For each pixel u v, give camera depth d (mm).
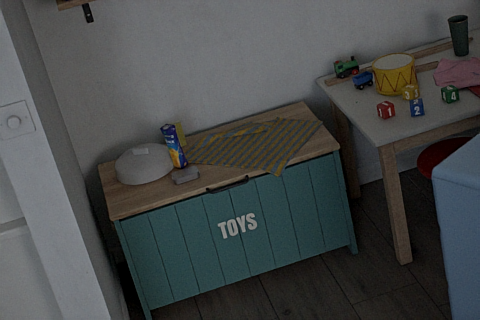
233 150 3311
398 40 3617
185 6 3361
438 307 3048
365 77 3373
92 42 3335
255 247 3296
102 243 3405
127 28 3344
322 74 3600
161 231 3181
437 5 3594
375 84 3403
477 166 2332
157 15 3350
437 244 3353
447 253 2484
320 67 3586
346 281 3280
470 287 2481
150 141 3545
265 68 3533
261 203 3228
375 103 3267
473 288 2474
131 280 3588
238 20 3430
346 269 3342
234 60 3491
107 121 3471
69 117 3430
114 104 3450
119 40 3355
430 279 3185
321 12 3494
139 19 3341
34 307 2652
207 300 3364
